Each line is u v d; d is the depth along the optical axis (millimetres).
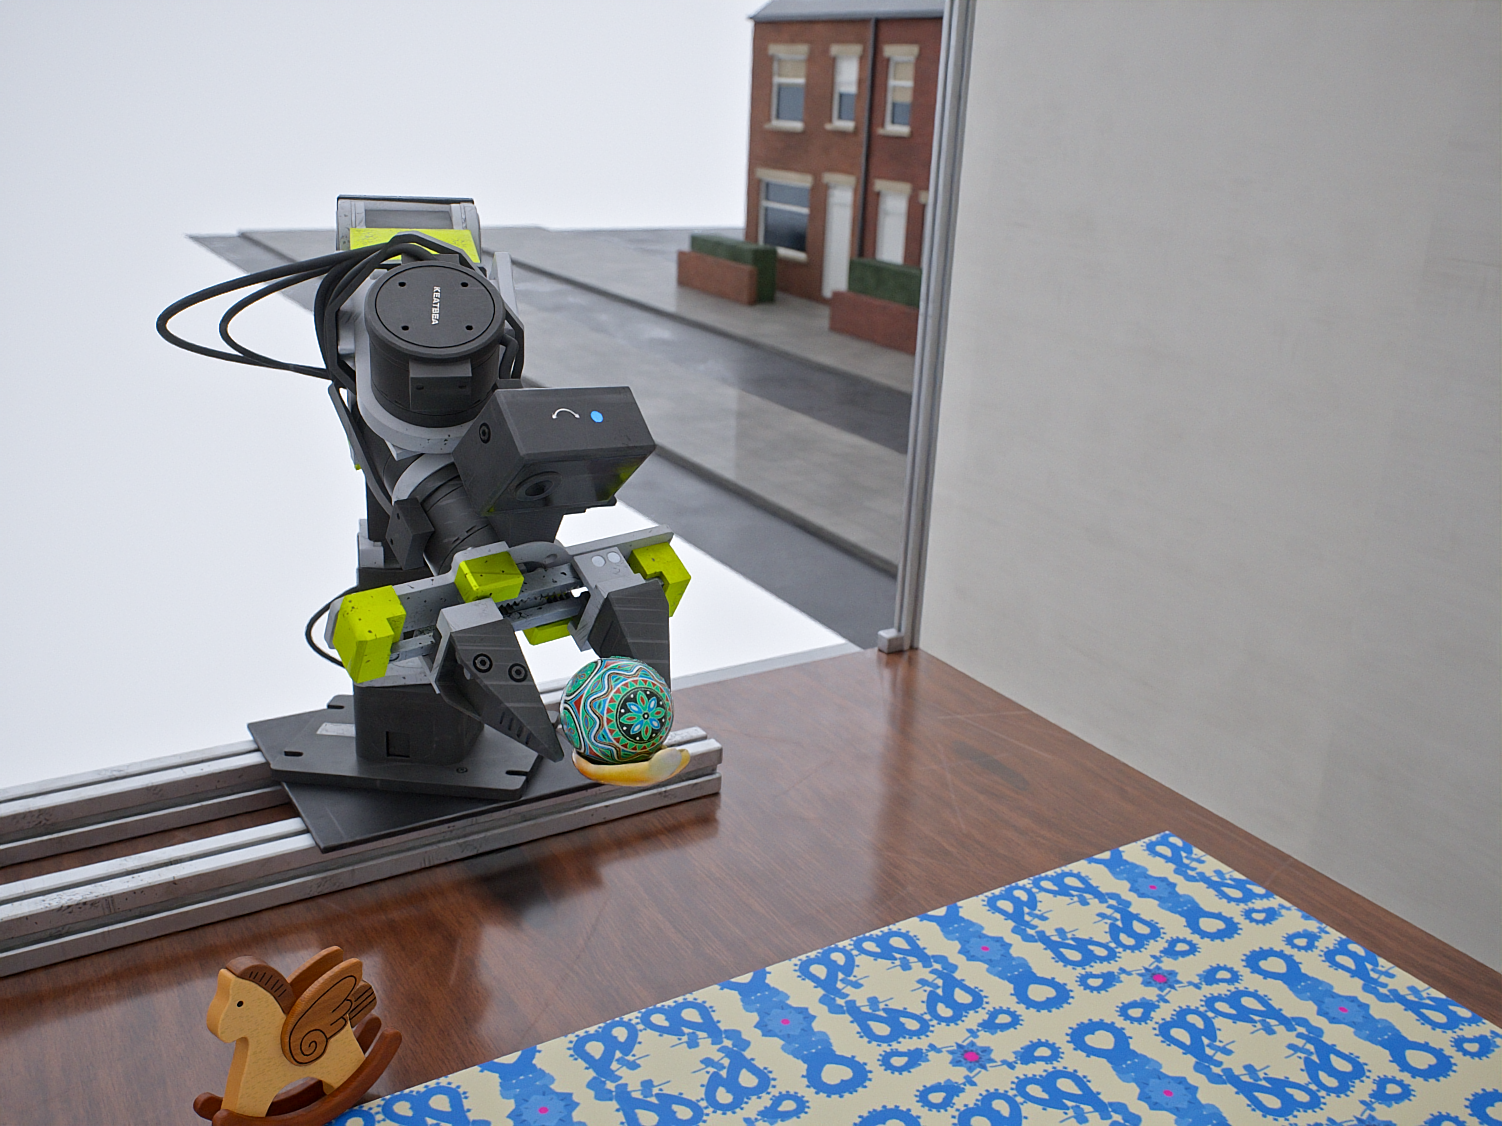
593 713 534
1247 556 2282
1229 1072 795
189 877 876
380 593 554
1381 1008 857
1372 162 1999
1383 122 1976
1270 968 892
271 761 1007
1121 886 977
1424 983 889
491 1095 751
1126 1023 833
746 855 1001
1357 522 2097
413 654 569
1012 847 1027
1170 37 2278
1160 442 2411
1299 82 2083
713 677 1302
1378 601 1630
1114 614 2561
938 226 1244
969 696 1279
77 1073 759
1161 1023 834
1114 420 2497
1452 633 1555
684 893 951
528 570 606
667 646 592
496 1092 754
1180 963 893
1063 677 2702
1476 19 1441
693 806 1065
